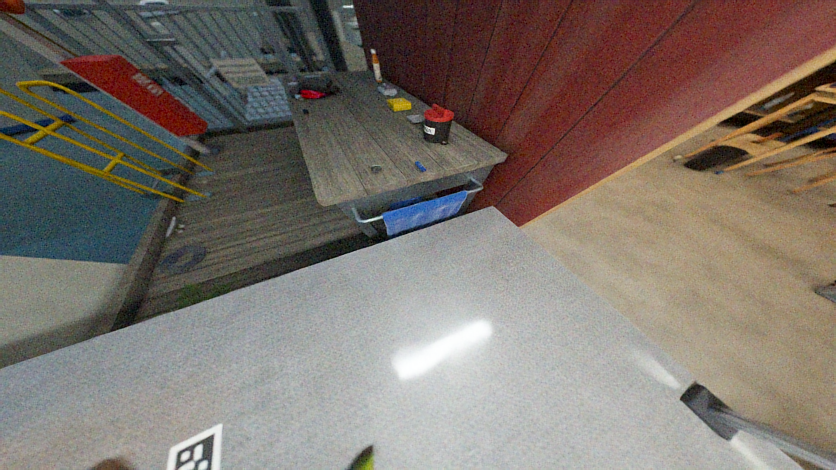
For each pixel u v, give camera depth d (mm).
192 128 1576
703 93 221
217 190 1540
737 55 194
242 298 376
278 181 1629
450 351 324
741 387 782
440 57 579
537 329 348
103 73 1153
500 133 518
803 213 1469
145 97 1312
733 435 258
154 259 1108
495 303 377
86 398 279
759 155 1642
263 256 1149
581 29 284
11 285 723
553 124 385
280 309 364
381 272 417
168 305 957
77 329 806
